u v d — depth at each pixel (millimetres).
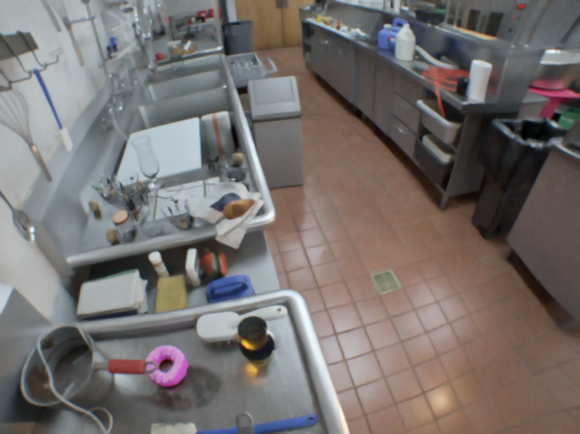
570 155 1210
